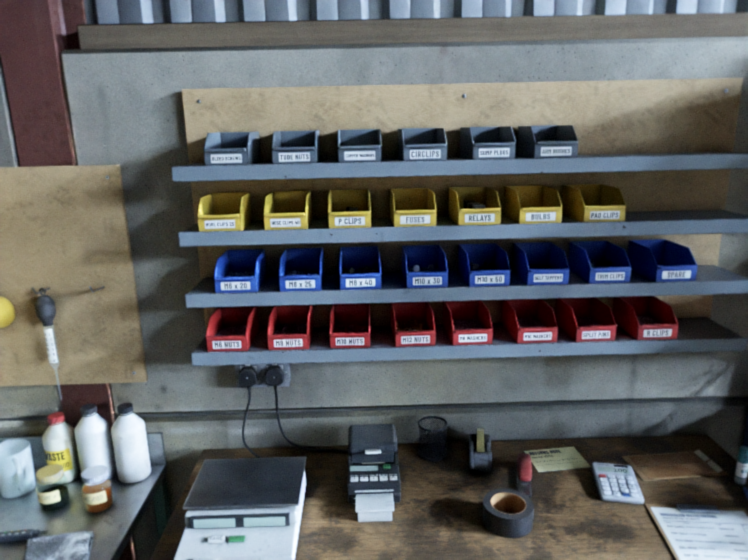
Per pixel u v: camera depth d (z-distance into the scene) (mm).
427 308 1560
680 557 1238
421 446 1623
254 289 1404
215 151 1312
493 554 1263
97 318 1583
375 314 1598
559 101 1462
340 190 1498
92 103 1460
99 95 1456
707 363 1681
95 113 1467
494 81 1467
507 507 1400
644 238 1558
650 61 1463
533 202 1517
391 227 1357
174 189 1520
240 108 1450
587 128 1481
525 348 1443
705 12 1624
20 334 1590
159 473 1657
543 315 1546
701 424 1732
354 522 1374
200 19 1601
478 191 1506
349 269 1552
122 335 1598
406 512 1406
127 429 1575
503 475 1545
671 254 1523
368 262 1549
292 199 1501
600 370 1679
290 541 1252
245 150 1315
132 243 1554
